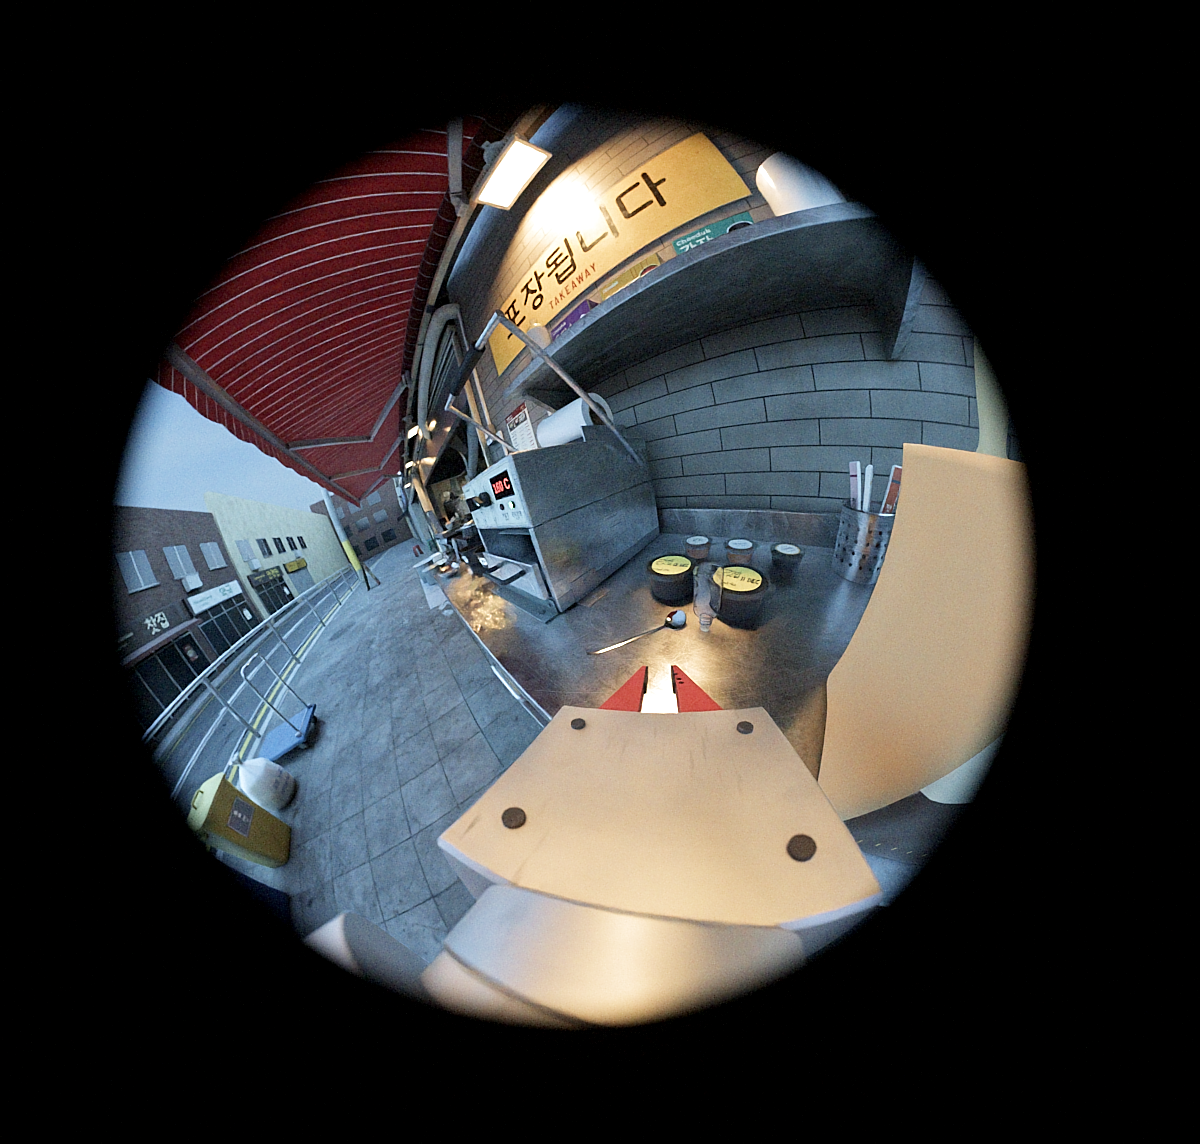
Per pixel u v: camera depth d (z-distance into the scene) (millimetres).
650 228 188
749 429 382
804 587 268
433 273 563
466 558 910
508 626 421
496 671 445
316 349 532
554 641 350
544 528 359
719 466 481
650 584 427
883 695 51
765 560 374
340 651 2140
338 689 1417
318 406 950
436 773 760
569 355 397
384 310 667
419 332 945
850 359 144
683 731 62
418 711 1157
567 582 411
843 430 227
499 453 1204
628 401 561
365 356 929
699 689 110
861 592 197
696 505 580
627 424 606
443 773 762
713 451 473
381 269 373
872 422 171
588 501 419
